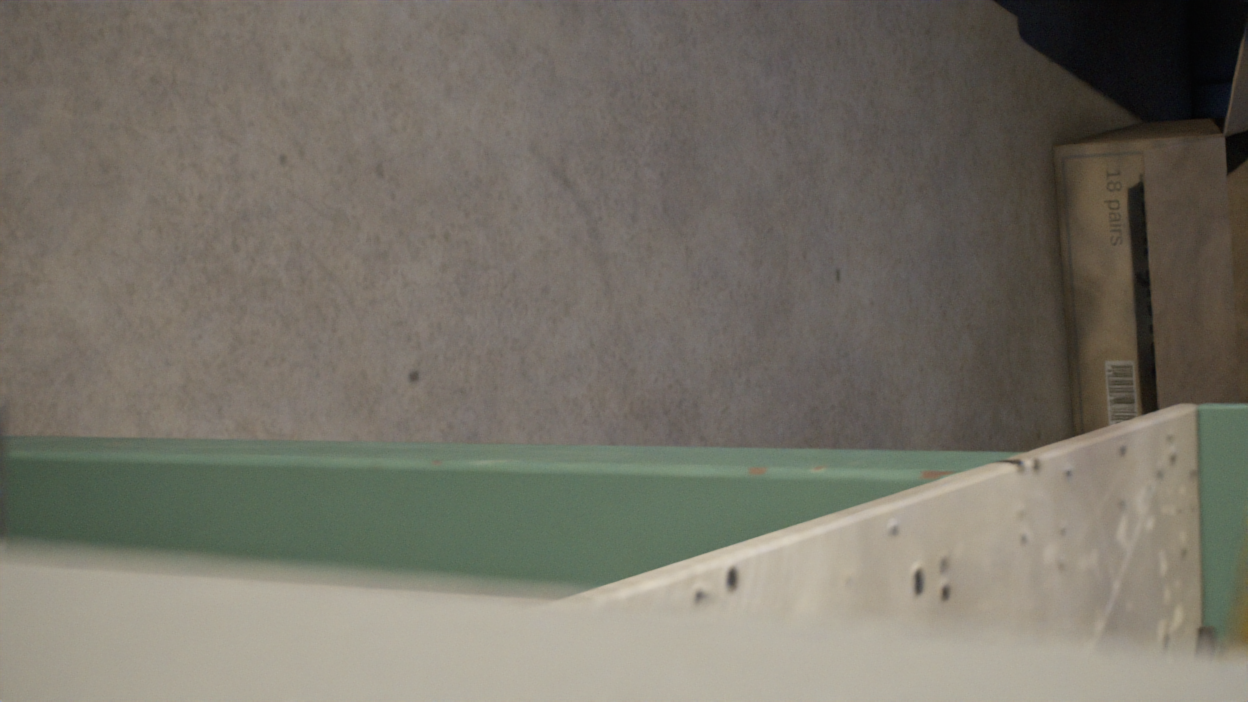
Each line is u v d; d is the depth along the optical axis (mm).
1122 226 2367
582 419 1669
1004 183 2289
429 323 1517
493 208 1574
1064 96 2415
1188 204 2260
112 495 628
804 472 503
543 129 1622
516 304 1599
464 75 1544
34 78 1228
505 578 554
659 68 1749
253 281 1374
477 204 1559
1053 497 428
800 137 1936
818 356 1969
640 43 1726
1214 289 2297
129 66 1286
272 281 1388
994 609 406
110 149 1275
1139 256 2364
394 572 574
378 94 1469
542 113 1621
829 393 1987
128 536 627
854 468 497
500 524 552
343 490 580
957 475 401
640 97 1727
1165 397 2266
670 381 1770
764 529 510
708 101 1810
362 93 1456
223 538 606
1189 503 490
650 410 1746
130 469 623
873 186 2050
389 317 1482
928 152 2143
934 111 2153
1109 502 452
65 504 639
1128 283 2377
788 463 512
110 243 1276
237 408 1364
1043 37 2365
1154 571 473
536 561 548
